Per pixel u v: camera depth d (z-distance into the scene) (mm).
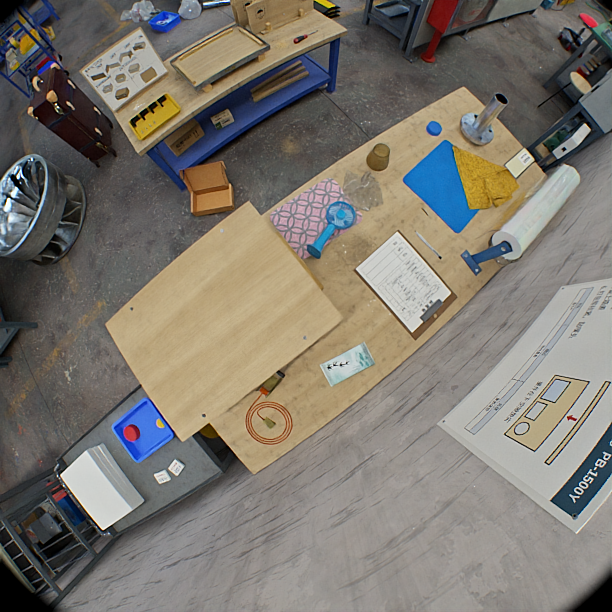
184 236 1721
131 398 852
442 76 1879
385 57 1896
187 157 1615
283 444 825
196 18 1983
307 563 317
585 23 1592
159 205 1747
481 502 241
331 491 477
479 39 1959
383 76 1868
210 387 585
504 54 1943
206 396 583
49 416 1578
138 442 831
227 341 597
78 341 1645
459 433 380
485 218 905
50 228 1443
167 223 1732
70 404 1593
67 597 495
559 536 141
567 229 661
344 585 244
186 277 612
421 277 878
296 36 1280
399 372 811
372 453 514
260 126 1809
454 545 213
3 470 1498
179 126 1245
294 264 614
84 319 1662
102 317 1664
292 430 831
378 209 906
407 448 449
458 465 324
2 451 1522
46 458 1535
